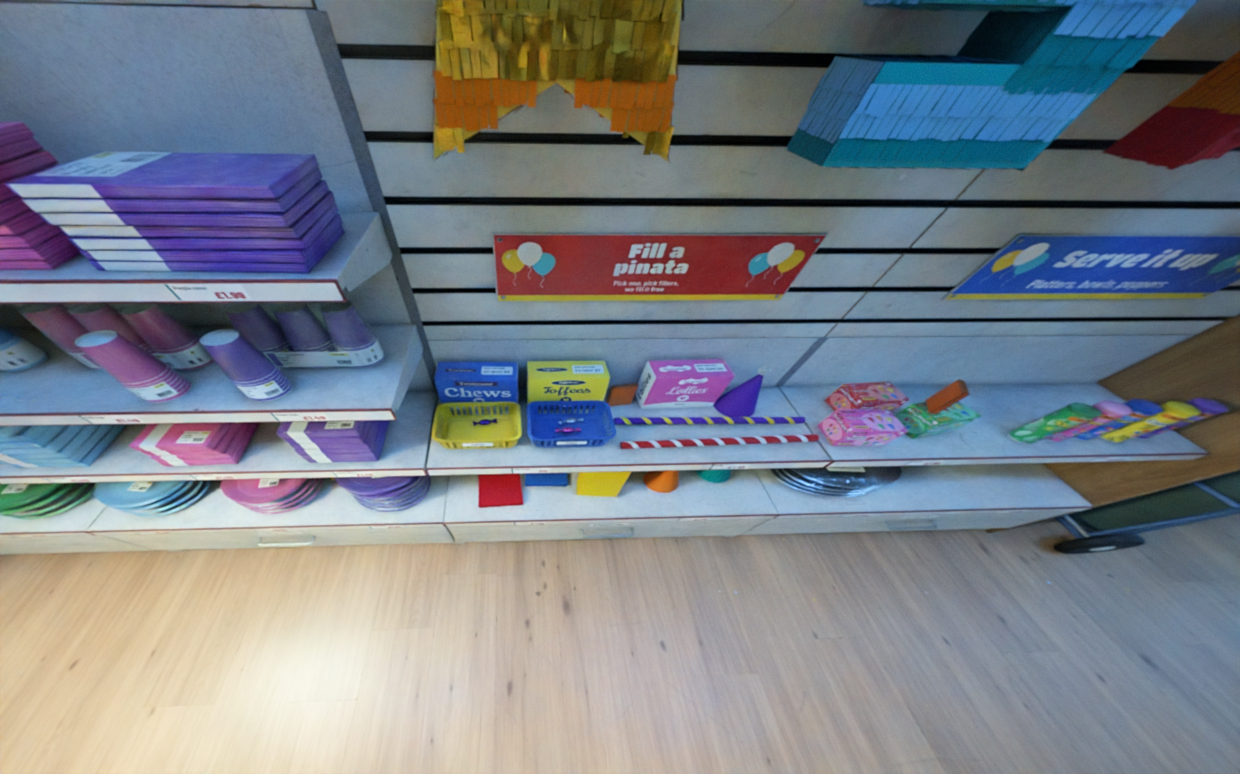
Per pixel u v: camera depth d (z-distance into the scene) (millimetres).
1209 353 1009
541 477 1244
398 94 535
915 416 1005
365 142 583
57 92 522
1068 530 1511
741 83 537
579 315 898
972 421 1077
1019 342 1031
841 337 993
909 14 483
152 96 529
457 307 866
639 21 369
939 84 419
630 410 1087
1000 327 978
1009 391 1169
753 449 995
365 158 601
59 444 859
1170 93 563
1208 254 801
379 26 477
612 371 1083
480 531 1245
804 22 486
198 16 465
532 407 1016
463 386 978
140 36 478
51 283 491
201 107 541
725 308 894
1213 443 1007
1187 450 1015
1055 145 627
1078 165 645
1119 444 1026
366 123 563
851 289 871
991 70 410
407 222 693
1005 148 475
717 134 589
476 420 1048
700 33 492
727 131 586
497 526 1202
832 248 766
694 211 692
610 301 865
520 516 1163
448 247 738
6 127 461
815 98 494
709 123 577
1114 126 597
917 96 426
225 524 1130
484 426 1033
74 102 531
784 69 525
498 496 1192
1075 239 760
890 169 641
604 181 643
